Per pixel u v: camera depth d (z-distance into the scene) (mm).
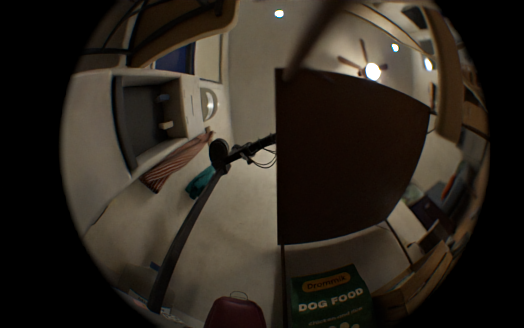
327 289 220
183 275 299
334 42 1497
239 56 1634
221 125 1639
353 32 1353
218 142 694
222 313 113
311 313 125
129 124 221
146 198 412
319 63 1677
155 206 467
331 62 1656
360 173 390
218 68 1347
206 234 628
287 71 183
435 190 753
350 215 491
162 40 200
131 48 157
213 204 908
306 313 129
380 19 148
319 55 1620
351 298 136
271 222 778
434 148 1173
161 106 383
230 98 1905
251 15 1308
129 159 161
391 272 218
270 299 276
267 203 956
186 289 220
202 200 486
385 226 554
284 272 401
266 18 1348
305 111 311
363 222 540
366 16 186
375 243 467
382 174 399
